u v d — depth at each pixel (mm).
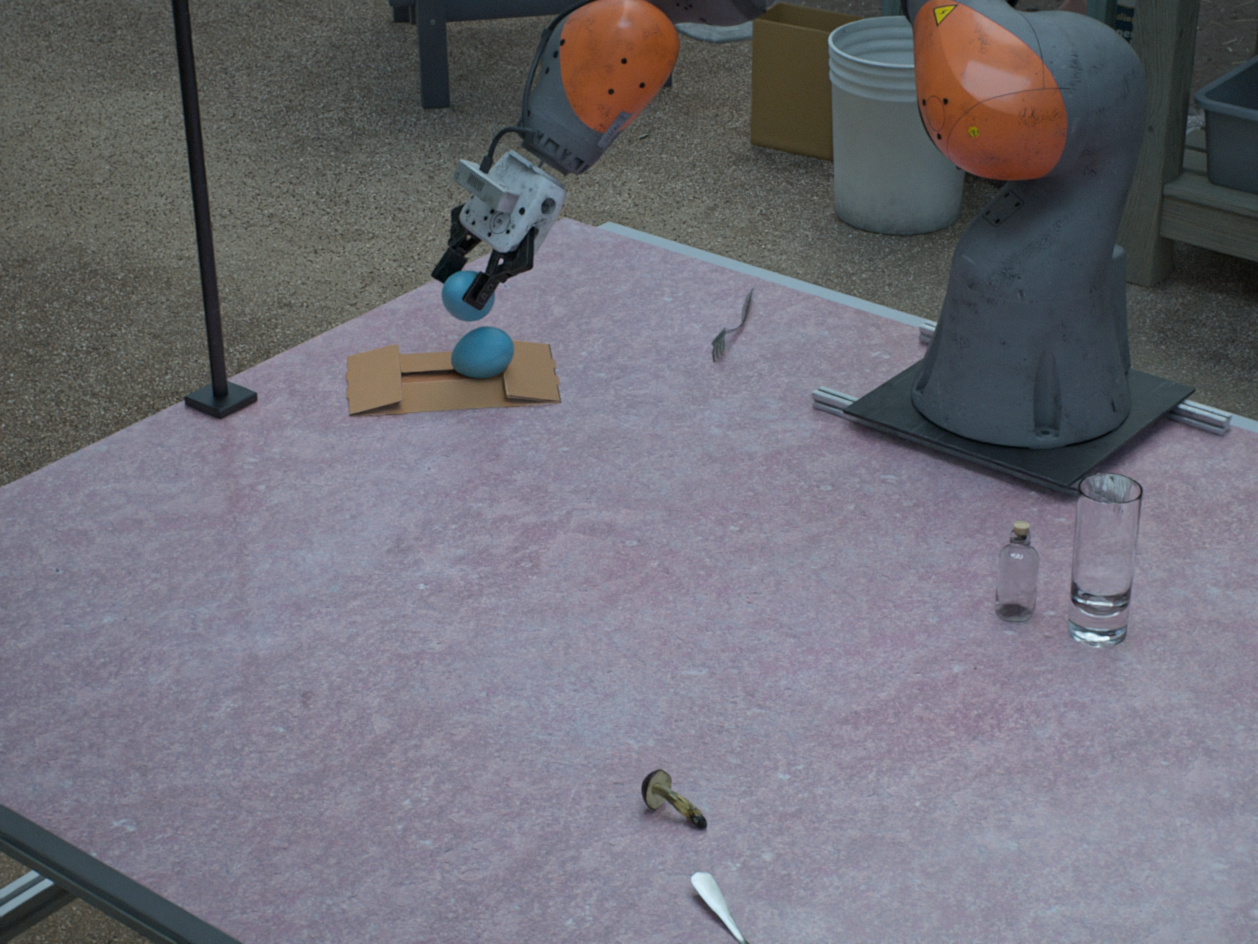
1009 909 2015
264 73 5870
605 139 2755
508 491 2635
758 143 5421
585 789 2165
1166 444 2715
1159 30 4520
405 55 5974
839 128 4954
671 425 2765
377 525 2574
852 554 2514
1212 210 4612
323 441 2738
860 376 2868
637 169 5314
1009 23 2525
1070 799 2146
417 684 2312
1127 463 2678
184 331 4623
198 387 4418
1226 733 2231
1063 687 2298
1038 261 2599
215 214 5116
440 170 5319
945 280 4795
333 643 2375
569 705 2279
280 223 5067
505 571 2490
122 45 6056
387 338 2968
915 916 2008
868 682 2308
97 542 2548
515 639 2379
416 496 2627
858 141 4915
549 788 2166
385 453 2713
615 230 3257
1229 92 4677
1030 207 2623
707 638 2377
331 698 2293
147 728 2253
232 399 2804
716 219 5070
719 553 2518
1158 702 2275
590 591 2455
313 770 2193
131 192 5225
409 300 3063
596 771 2188
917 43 2595
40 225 5073
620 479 2656
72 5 6334
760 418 2778
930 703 2277
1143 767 2186
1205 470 2663
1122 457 2690
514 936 1991
